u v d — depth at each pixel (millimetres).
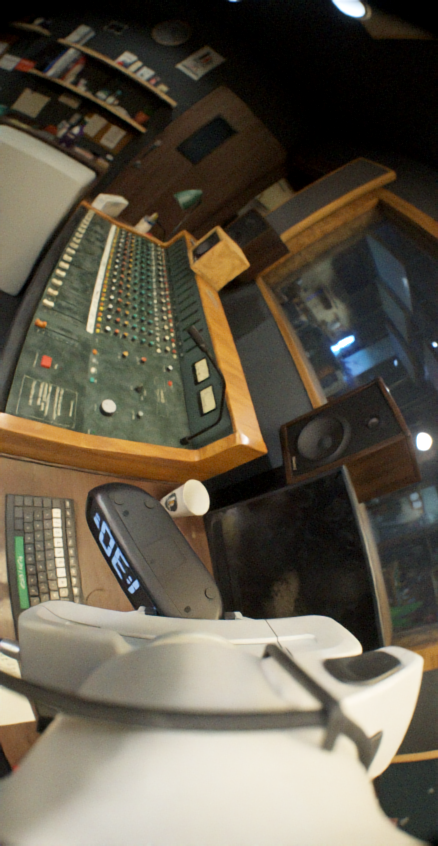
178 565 209
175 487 767
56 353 517
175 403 705
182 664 57
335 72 449
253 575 530
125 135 1274
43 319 516
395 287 3612
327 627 135
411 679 51
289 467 698
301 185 3498
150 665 57
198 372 738
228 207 2051
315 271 5518
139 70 656
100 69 581
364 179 933
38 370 469
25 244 1051
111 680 51
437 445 4907
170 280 988
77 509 518
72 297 611
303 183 3455
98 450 499
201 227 2228
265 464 1124
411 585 3361
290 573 478
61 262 602
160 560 206
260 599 500
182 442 650
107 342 644
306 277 5677
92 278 703
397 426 534
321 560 446
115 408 559
